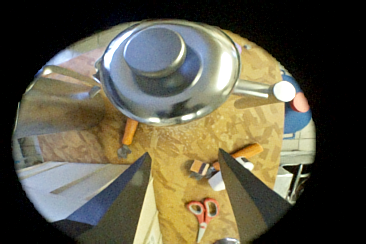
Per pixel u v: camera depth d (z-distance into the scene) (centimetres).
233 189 6.1
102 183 21.9
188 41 7.1
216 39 6.6
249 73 22.1
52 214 10.6
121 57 8.1
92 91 24.8
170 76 8.3
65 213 11.0
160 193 33.0
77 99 22.3
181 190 31.5
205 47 6.9
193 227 33.8
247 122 24.5
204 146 27.5
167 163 30.4
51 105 17.6
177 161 29.8
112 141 32.2
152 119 9.1
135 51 6.2
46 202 12.6
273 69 20.7
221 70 7.1
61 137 35.9
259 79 21.9
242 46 20.8
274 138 24.0
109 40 92.7
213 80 7.3
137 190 7.1
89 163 35.8
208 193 30.1
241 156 24.2
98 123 31.4
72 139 35.1
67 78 30.7
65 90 20.1
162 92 8.3
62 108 19.6
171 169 30.6
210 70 7.1
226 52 6.8
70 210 11.6
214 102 8.0
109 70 8.5
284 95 8.6
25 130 15.7
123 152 31.5
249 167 21.7
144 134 29.9
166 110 8.4
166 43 5.8
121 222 5.7
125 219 6.0
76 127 26.0
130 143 29.8
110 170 28.4
